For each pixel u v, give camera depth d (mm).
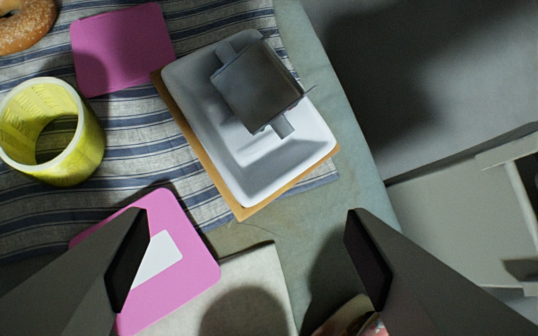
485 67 308
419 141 432
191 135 213
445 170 224
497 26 282
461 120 355
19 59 245
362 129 560
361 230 85
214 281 206
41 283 54
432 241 248
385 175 523
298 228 245
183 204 232
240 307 209
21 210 199
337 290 230
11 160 161
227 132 233
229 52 223
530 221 159
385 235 80
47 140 226
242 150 231
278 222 243
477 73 320
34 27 237
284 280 224
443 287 57
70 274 59
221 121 238
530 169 173
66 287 55
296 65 307
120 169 232
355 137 290
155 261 203
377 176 280
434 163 277
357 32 511
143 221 90
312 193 259
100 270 62
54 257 195
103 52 257
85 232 199
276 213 246
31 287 53
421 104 415
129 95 257
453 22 335
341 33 553
